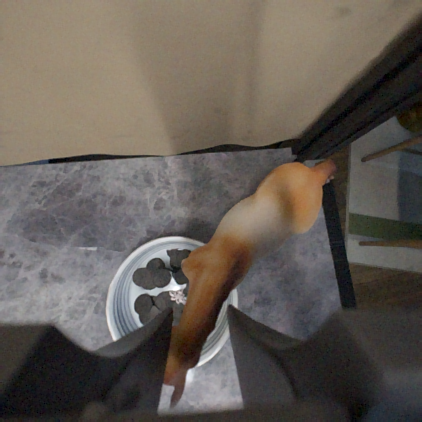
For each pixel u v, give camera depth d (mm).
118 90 201
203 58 182
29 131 261
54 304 305
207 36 163
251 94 243
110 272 318
